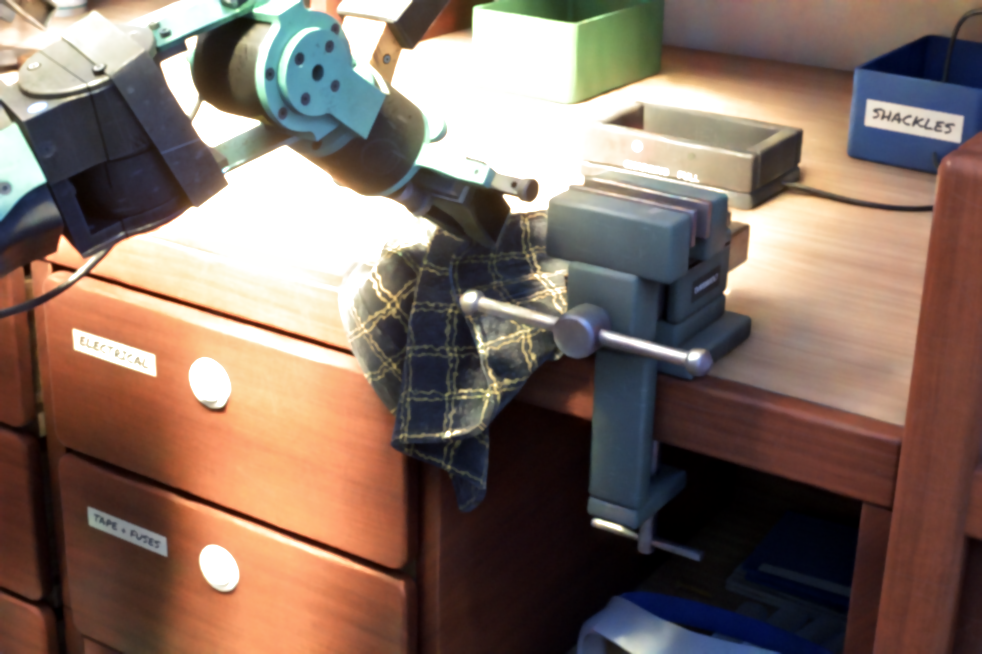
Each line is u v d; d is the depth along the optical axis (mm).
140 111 697
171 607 1117
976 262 684
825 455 813
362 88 764
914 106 1193
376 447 961
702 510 1339
